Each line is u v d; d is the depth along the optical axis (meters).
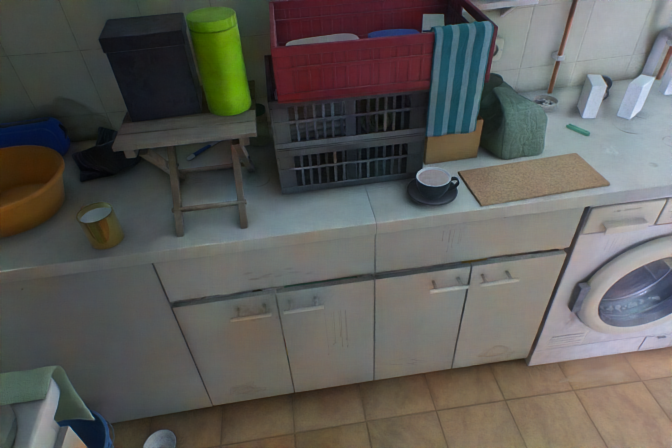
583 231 1.372
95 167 1.433
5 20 1.343
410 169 1.312
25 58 1.412
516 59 1.626
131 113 1.090
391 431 1.683
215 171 1.423
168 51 1.022
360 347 1.576
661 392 1.753
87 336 1.351
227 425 1.730
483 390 1.784
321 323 1.464
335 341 1.535
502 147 1.368
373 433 1.680
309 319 1.443
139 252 1.167
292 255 1.259
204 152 1.508
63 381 1.013
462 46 1.054
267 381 1.628
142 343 1.405
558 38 1.600
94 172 1.439
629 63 1.699
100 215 1.202
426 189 1.222
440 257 1.344
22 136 1.439
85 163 1.434
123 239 1.207
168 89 1.073
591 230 1.371
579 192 1.260
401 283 1.394
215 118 1.104
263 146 1.519
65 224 1.264
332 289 1.369
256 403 1.788
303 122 1.171
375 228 1.221
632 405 1.720
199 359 1.494
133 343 1.399
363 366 1.652
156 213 1.282
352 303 1.423
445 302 1.482
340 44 1.024
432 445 1.640
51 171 1.379
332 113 1.168
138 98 1.072
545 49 1.618
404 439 1.660
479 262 1.399
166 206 1.303
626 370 1.823
